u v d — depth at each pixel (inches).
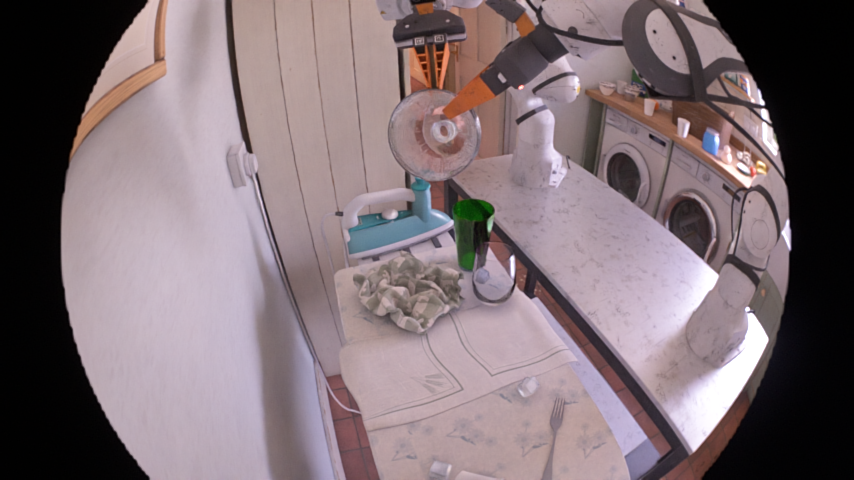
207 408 15.26
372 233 35.76
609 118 85.85
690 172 63.62
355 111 39.90
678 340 24.60
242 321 26.65
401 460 19.59
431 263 34.64
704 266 31.54
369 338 27.65
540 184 45.12
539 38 14.53
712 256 60.22
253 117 36.43
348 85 37.95
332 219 46.67
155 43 12.26
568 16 12.78
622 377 24.64
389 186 46.53
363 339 27.57
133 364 9.51
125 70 9.48
